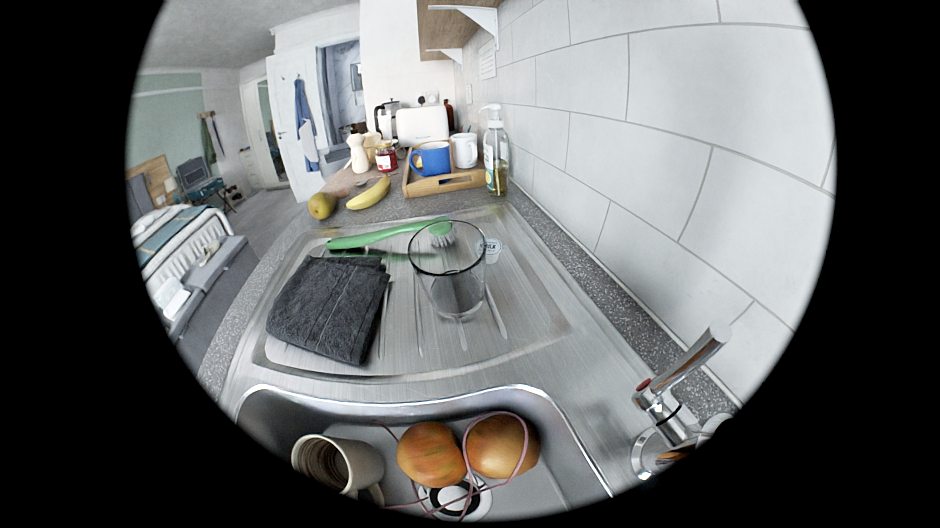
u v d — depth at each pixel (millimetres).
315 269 207
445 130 870
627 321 142
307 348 104
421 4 378
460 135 625
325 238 291
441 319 181
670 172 135
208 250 431
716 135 87
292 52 1524
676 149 126
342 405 70
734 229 70
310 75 1752
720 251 80
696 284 96
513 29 382
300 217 348
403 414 95
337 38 1763
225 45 953
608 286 194
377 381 100
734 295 55
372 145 686
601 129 219
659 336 109
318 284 184
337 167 1199
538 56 319
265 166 2197
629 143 181
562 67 266
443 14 459
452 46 837
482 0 387
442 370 123
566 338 143
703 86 90
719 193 86
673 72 114
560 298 191
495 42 480
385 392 91
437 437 77
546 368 117
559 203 330
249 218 1542
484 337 160
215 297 315
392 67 1080
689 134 112
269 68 1410
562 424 67
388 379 105
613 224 212
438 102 1241
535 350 136
